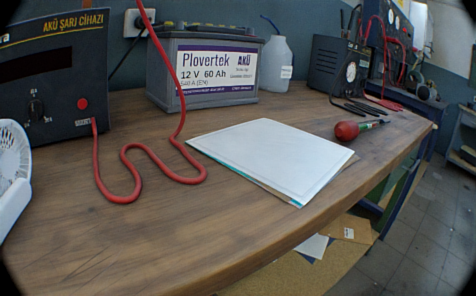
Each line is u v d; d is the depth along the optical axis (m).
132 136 0.355
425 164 1.898
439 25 2.248
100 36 0.279
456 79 2.282
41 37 0.216
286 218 0.223
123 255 0.157
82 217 0.182
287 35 0.958
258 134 0.398
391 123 0.616
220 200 0.240
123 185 0.239
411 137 0.520
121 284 0.132
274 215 0.226
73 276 0.123
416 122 0.707
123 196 0.223
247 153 0.331
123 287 0.130
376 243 1.202
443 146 2.687
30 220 0.154
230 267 0.169
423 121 0.755
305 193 0.257
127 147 0.310
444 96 2.533
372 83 1.115
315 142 0.393
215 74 0.501
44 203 0.182
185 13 0.667
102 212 0.195
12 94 0.214
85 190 0.218
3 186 0.149
